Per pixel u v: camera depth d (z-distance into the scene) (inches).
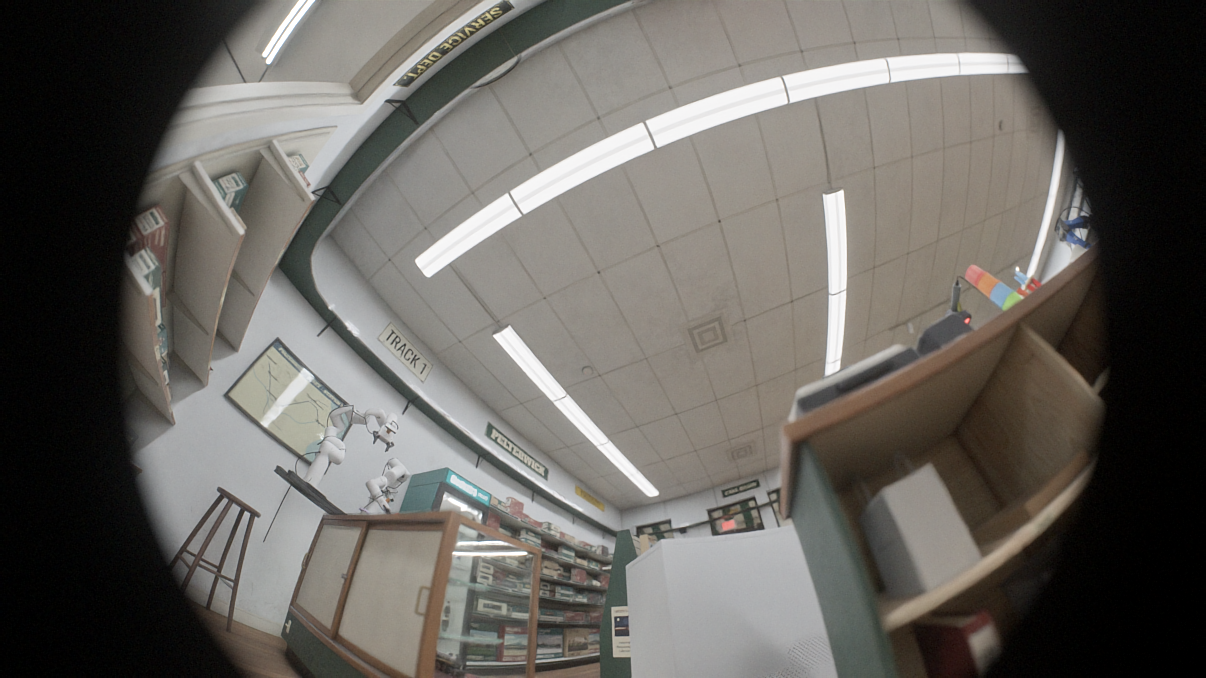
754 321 125.97
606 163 82.35
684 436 180.52
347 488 69.44
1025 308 13.40
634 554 90.98
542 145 80.03
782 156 81.65
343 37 36.87
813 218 95.29
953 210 84.56
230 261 20.58
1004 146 56.63
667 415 165.55
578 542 176.64
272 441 51.82
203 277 20.64
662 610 36.11
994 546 9.17
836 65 57.55
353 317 93.28
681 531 217.75
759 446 196.78
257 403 50.46
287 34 28.06
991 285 22.62
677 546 42.69
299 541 47.42
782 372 148.06
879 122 68.31
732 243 102.92
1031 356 12.96
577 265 107.32
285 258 63.71
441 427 119.34
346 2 30.38
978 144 61.39
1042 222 73.53
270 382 56.10
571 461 195.15
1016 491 14.78
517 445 165.27
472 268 105.35
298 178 27.53
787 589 37.52
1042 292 12.45
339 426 59.56
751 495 216.05
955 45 38.24
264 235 31.22
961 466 24.18
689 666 27.52
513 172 84.72
